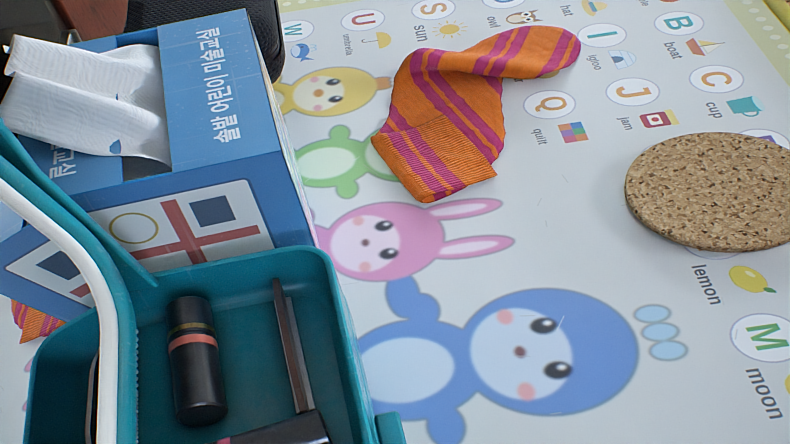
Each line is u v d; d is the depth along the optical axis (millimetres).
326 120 606
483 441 418
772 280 463
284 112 618
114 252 407
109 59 460
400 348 462
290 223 446
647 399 423
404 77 618
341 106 615
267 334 437
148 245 438
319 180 563
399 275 498
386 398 442
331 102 619
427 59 606
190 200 421
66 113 418
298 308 446
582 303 468
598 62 613
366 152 577
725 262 475
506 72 602
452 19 674
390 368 454
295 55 666
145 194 412
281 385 414
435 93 608
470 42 649
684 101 573
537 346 452
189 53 475
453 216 525
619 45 624
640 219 501
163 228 431
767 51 599
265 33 545
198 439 399
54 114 417
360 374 398
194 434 401
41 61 437
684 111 566
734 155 522
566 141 560
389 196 544
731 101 567
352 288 495
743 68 589
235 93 444
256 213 436
